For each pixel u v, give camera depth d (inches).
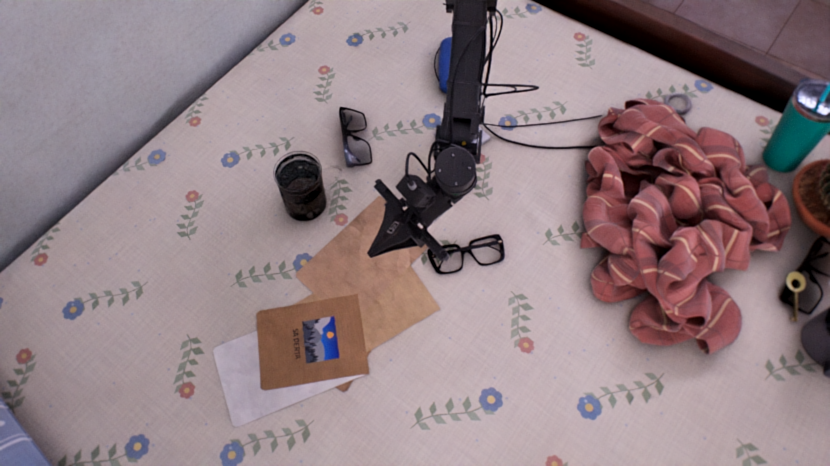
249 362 51.28
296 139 62.52
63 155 60.75
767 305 51.10
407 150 61.06
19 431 46.96
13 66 52.66
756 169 55.46
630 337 50.68
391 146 61.36
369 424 48.39
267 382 50.32
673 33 64.43
